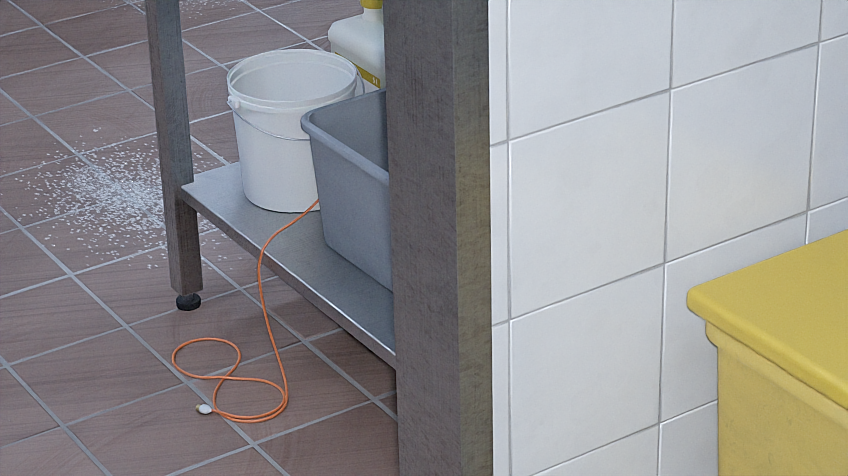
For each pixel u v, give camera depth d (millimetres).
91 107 4113
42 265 3558
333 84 3278
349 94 3164
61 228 3673
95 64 4300
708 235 2278
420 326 2191
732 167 2257
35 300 3454
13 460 3045
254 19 4484
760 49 2211
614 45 2094
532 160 2093
